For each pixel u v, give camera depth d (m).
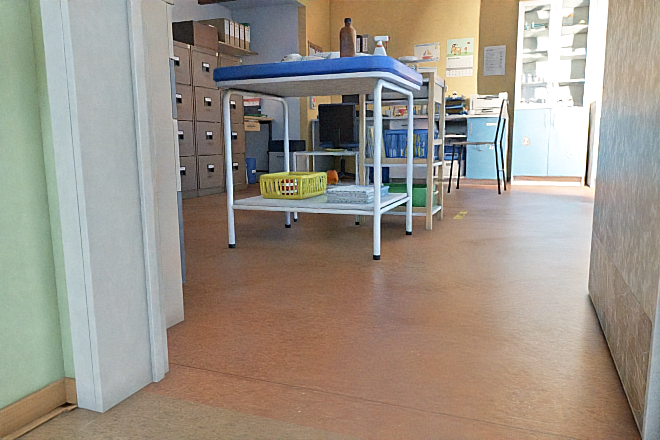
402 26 6.026
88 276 0.872
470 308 1.455
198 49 4.434
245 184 5.274
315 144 5.972
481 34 5.715
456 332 1.275
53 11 0.814
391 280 1.757
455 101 5.927
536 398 0.946
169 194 1.304
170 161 1.302
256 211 3.550
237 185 5.132
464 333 1.268
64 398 0.936
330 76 1.984
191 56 4.349
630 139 1.021
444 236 2.551
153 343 1.011
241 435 0.836
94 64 0.855
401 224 2.932
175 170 1.322
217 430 0.852
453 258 2.074
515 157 5.356
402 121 5.503
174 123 1.311
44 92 0.863
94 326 0.885
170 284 1.325
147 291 0.997
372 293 1.609
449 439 0.819
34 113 0.866
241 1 5.673
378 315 1.405
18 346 0.859
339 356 1.140
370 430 0.847
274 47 5.891
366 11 6.158
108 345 0.914
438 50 5.913
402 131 2.796
